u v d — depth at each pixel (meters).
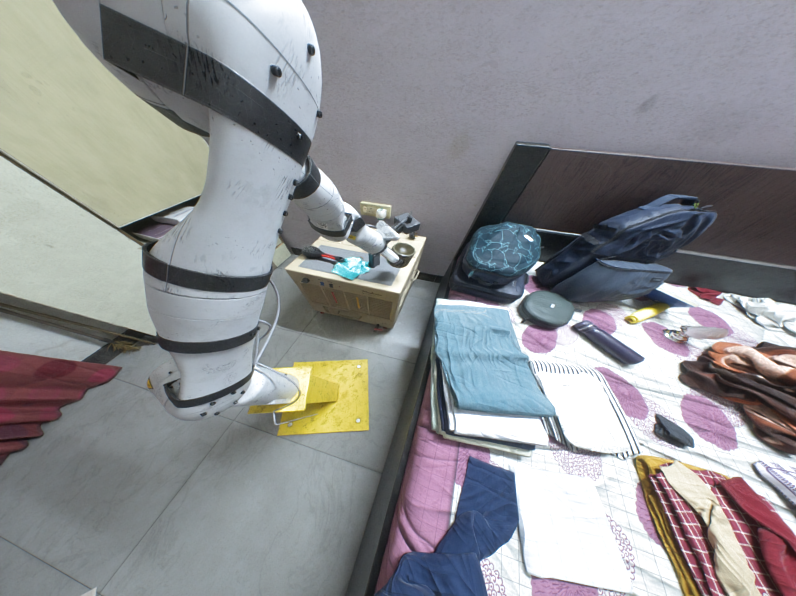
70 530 0.708
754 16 0.428
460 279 0.832
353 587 0.555
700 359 0.707
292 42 0.104
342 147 0.882
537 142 0.698
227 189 0.127
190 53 0.091
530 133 0.682
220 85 0.097
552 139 0.681
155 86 0.109
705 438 0.550
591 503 0.455
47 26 0.580
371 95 0.704
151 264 0.148
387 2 0.531
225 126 0.107
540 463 0.507
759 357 0.608
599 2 0.458
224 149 0.113
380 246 0.556
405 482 0.521
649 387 0.638
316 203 0.282
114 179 0.790
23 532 0.702
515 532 0.430
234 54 0.092
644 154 0.655
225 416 0.947
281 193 0.157
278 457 0.853
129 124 0.776
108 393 0.999
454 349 0.616
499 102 0.638
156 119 0.835
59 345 0.928
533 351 0.711
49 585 0.633
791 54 0.453
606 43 0.500
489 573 0.394
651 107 0.568
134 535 0.704
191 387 0.222
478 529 0.418
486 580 0.388
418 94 0.670
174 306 0.165
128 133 0.782
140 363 1.102
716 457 0.523
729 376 0.598
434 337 0.675
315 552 0.689
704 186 0.645
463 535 0.403
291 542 0.703
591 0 0.459
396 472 0.572
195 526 0.721
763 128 0.550
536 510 0.444
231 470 0.823
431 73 0.621
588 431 0.525
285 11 0.096
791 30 0.431
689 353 0.721
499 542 0.404
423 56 0.596
